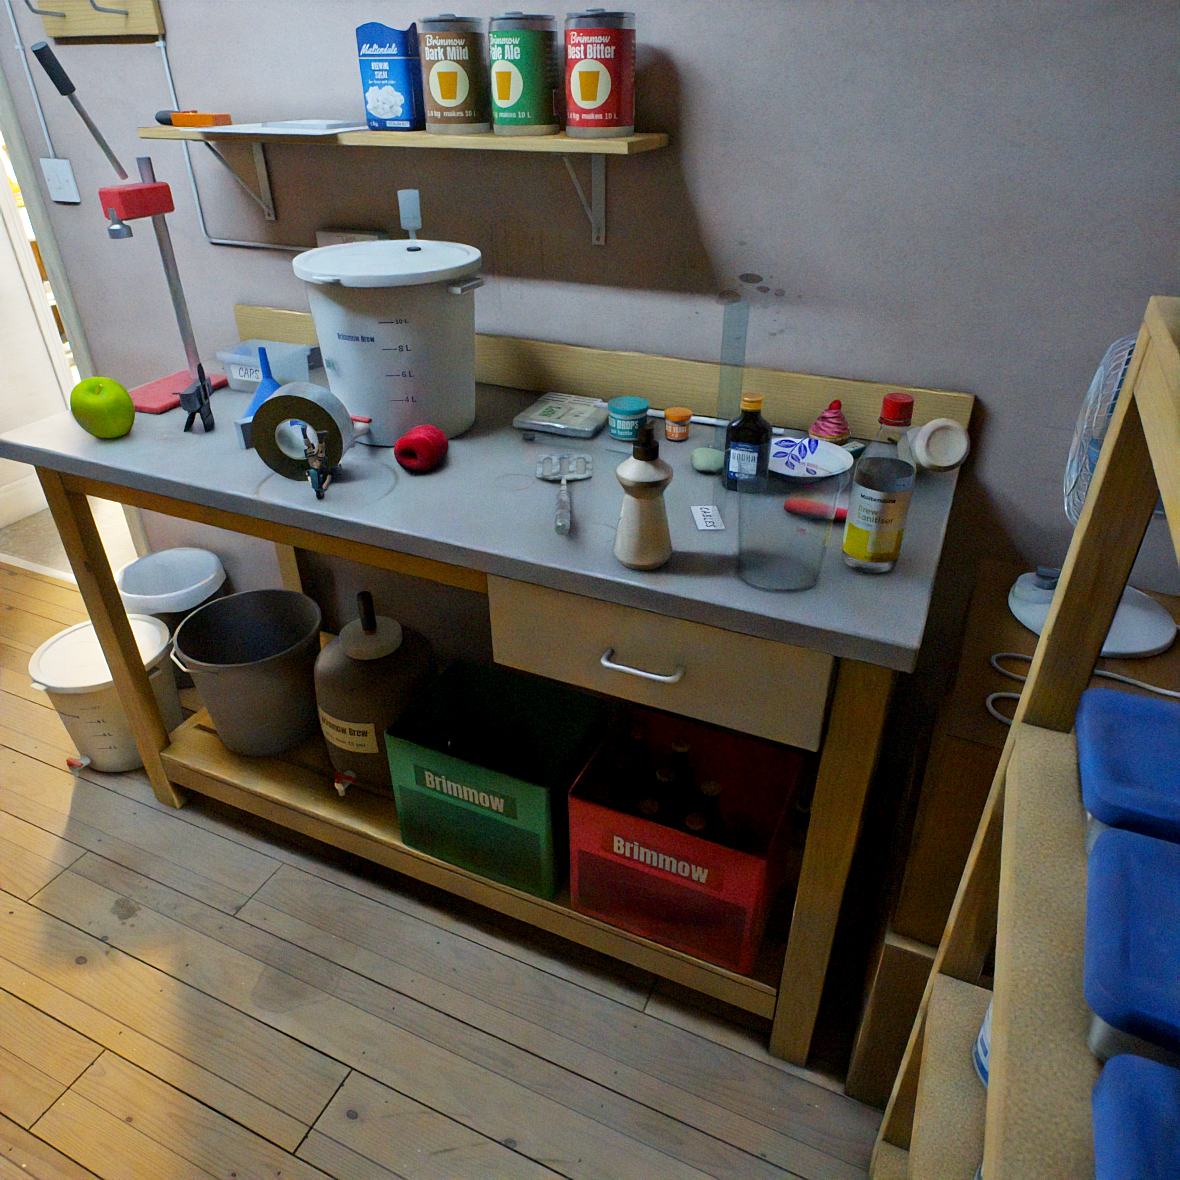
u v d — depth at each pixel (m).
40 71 1.785
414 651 1.655
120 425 1.418
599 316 1.526
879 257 1.292
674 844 1.283
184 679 2.258
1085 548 0.710
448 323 1.322
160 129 1.523
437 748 1.642
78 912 1.677
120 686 1.745
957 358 1.314
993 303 1.258
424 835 1.550
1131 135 1.102
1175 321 0.578
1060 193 1.162
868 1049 1.295
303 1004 1.509
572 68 1.219
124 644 1.682
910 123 1.195
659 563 1.045
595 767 1.426
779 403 1.444
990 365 1.299
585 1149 1.305
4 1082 1.396
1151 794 0.627
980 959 0.971
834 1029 1.465
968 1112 0.870
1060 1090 0.516
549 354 1.581
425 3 1.392
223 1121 1.342
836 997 1.516
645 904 1.380
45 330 3.076
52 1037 1.460
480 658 2.079
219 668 1.642
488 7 1.355
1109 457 0.671
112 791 1.963
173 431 1.464
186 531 2.324
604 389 1.569
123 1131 1.330
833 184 1.271
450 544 1.121
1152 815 0.608
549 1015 1.489
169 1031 1.468
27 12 1.728
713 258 1.395
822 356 1.397
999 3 1.094
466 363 1.395
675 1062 1.418
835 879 1.175
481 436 1.437
